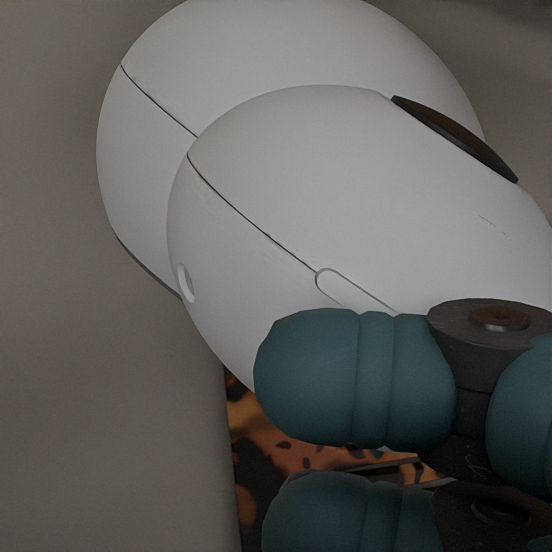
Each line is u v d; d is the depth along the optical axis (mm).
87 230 281
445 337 120
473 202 165
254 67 205
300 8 215
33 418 294
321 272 158
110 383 294
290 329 124
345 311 127
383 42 214
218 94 204
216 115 203
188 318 293
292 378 121
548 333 121
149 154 210
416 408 120
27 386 291
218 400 301
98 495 304
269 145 167
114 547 309
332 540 122
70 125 272
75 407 295
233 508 312
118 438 299
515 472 117
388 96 206
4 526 302
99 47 268
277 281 161
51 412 294
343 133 166
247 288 164
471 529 121
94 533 307
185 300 179
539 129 293
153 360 294
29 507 301
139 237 218
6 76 266
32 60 266
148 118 211
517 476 117
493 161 177
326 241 159
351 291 158
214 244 167
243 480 305
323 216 160
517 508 125
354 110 171
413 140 168
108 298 287
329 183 161
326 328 123
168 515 309
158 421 300
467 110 223
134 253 224
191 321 293
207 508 310
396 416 121
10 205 276
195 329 294
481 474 122
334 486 126
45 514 303
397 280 158
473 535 120
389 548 122
